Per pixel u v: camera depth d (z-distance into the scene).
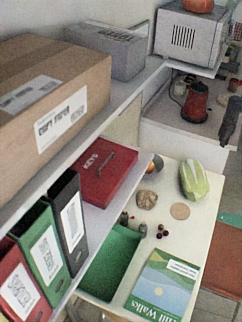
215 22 1.317
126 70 0.644
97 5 0.871
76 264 0.538
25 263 0.348
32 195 0.332
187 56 1.429
